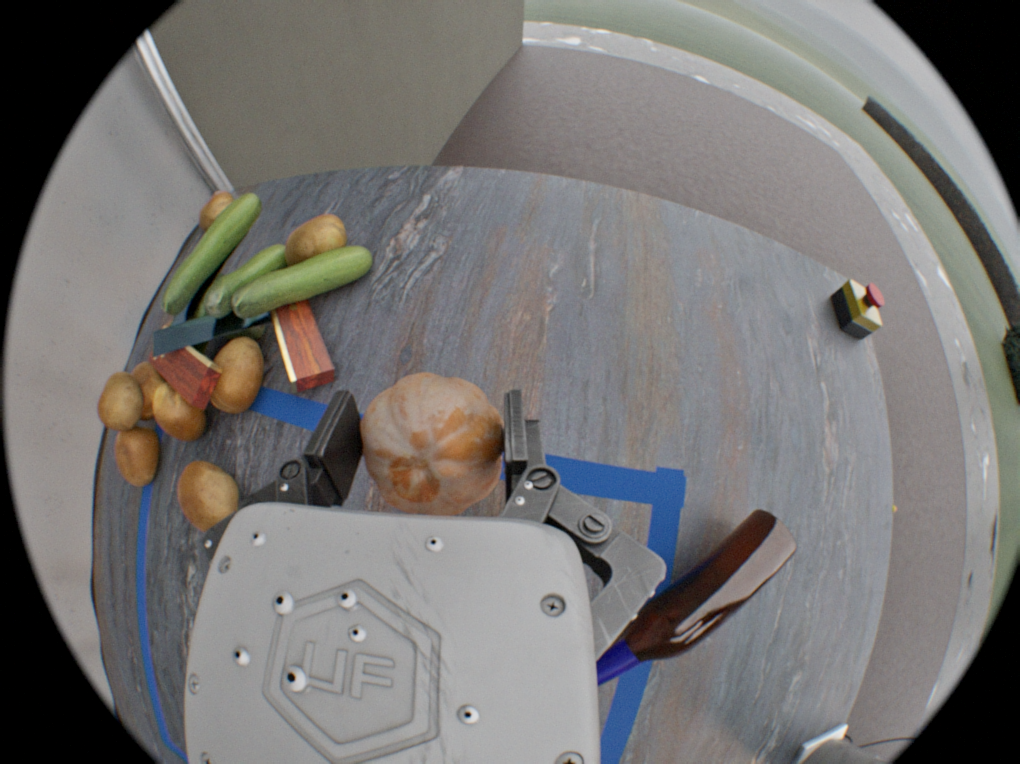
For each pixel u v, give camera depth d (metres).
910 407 1.338
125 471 0.206
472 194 0.408
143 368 0.255
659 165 1.859
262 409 0.299
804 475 0.293
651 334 0.342
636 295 0.358
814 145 2.668
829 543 0.264
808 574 0.254
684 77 2.866
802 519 0.276
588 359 0.329
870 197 2.421
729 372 0.331
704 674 0.223
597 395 0.317
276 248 0.327
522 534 0.074
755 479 0.292
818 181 2.191
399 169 0.432
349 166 1.001
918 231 2.528
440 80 1.418
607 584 0.083
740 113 2.568
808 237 1.768
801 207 1.911
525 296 0.352
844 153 2.921
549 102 2.144
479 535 0.073
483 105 2.095
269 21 0.302
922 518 1.060
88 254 0.173
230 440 0.285
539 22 3.828
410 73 1.100
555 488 0.102
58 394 0.153
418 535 0.071
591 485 0.289
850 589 0.240
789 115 3.029
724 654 0.230
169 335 0.216
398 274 0.358
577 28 3.703
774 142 2.371
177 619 0.197
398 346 0.328
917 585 0.894
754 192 1.877
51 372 0.134
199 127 0.336
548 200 0.407
